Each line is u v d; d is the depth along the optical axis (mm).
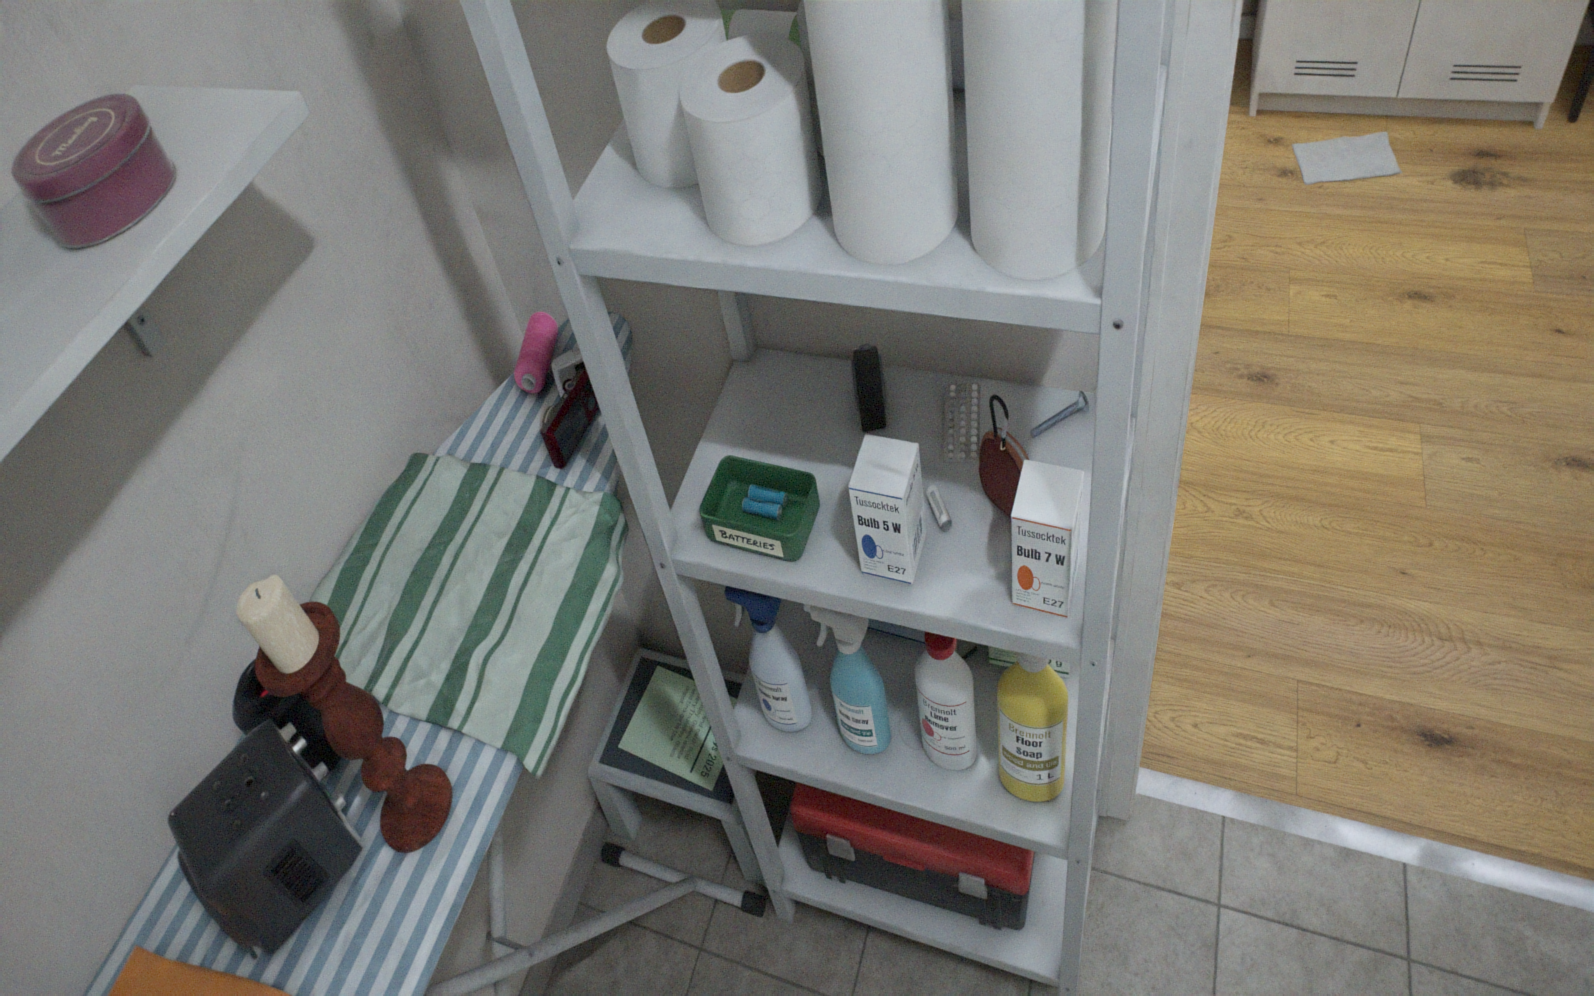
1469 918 1577
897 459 1023
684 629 1251
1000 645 1043
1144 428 1199
